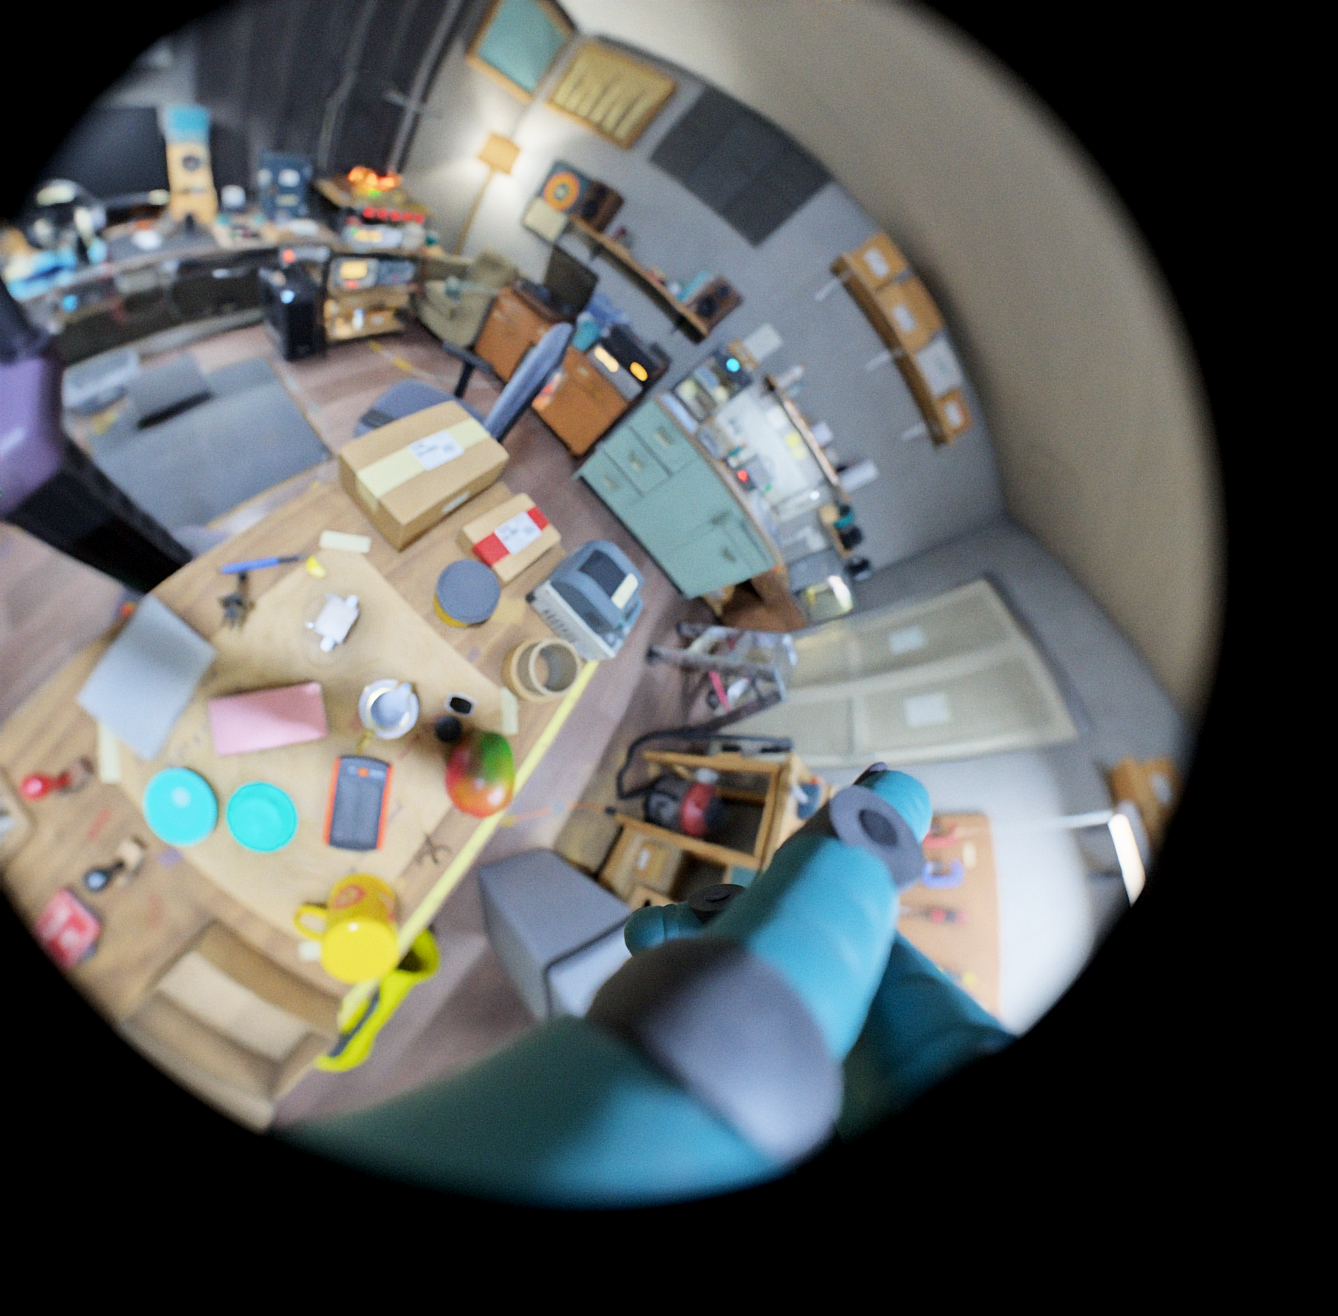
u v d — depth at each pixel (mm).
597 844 1104
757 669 1273
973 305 448
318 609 331
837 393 1272
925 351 754
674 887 998
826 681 1485
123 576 302
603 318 1648
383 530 405
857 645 1465
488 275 1622
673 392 1529
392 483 364
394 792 289
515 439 1928
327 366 1294
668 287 1420
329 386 1267
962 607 954
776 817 701
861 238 711
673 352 1672
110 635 137
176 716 167
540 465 1959
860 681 1256
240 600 251
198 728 181
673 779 1353
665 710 1706
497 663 453
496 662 453
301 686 276
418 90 481
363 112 459
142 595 376
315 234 705
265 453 966
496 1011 469
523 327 1628
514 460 1842
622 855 987
